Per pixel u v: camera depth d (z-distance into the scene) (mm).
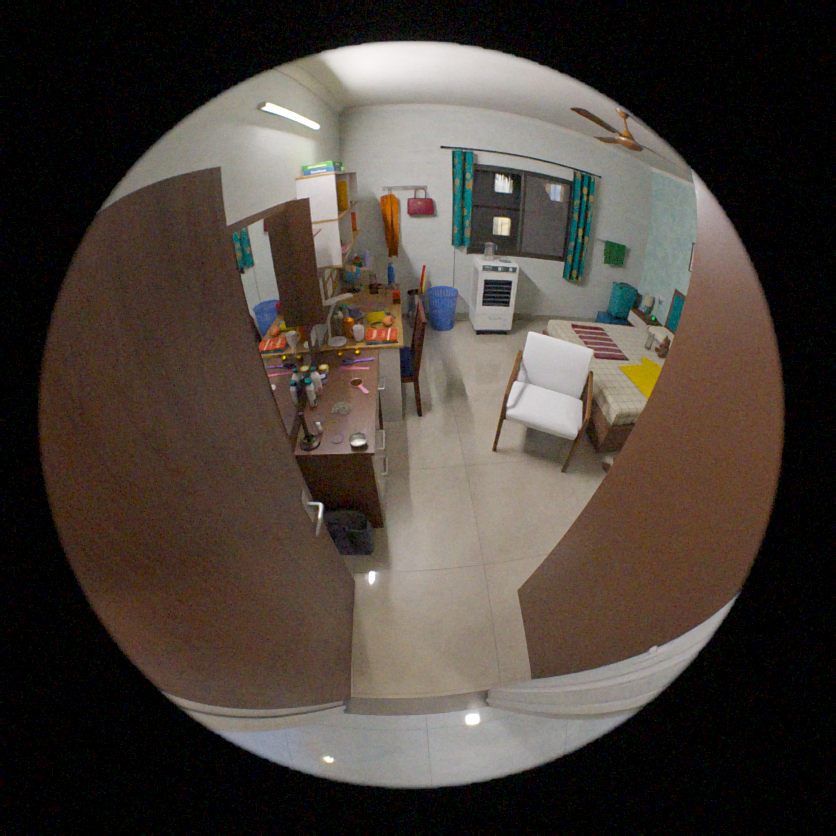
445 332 3924
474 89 1496
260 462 719
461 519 2102
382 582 1783
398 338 2351
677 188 2011
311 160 1677
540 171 2789
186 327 423
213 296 495
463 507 2171
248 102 595
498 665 1354
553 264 3656
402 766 815
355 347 2275
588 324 3194
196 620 357
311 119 1449
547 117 1982
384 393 2583
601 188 2818
